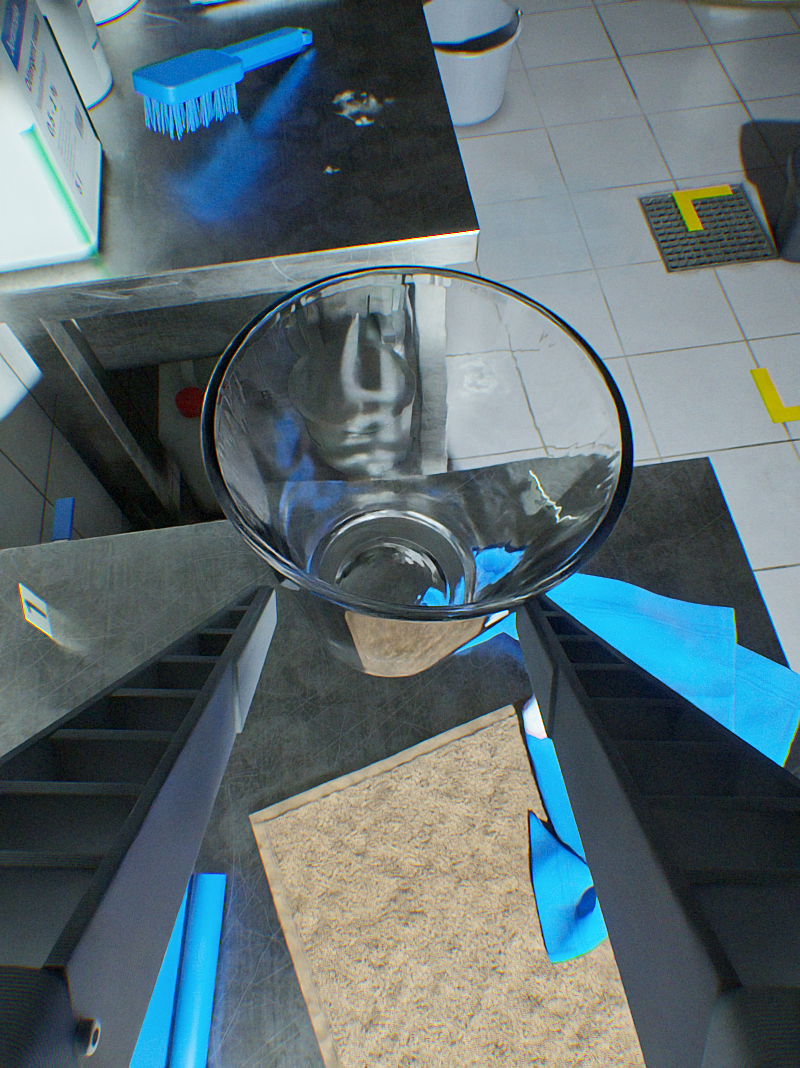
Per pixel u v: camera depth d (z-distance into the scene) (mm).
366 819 494
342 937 463
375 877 477
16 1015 59
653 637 525
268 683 545
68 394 937
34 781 89
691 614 546
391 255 764
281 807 501
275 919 473
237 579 586
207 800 110
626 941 86
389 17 933
